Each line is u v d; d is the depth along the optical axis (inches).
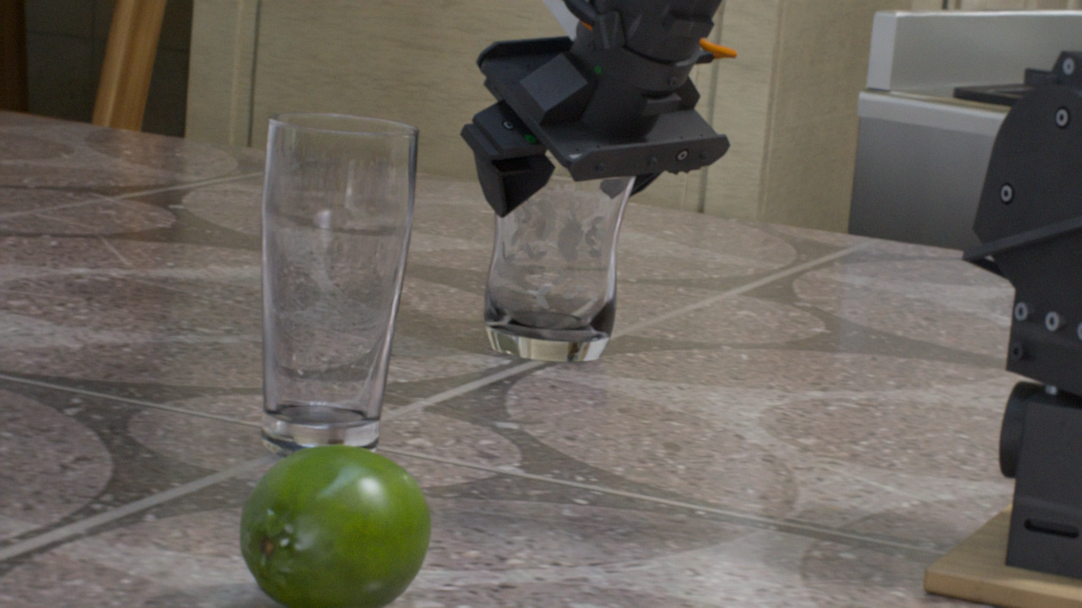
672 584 41.89
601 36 54.94
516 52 57.28
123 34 119.19
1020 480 42.87
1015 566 43.07
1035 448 42.71
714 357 60.37
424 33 117.20
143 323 58.42
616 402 54.74
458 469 47.98
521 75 56.82
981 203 44.49
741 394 56.63
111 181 78.66
